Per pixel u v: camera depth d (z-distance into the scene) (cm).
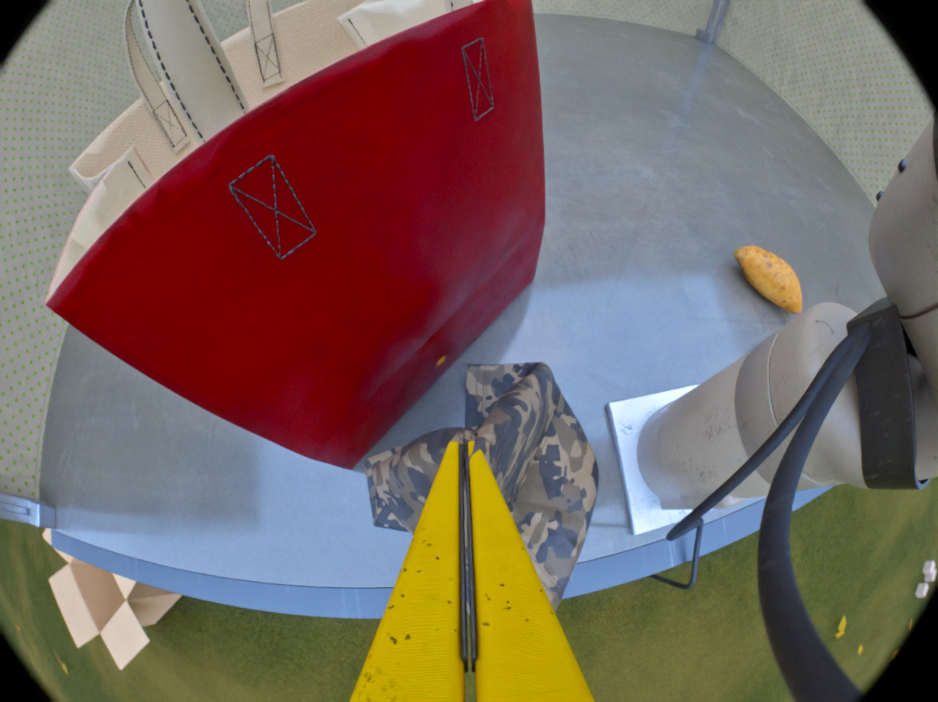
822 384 8.6
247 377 14.2
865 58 25.2
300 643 86.8
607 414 30.8
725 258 37.0
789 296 30.6
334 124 9.5
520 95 16.2
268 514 28.8
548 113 50.2
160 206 7.4
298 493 29.6
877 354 7.0
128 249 7.5
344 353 17.8
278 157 9.0
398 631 6.9
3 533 89.5
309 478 30.1
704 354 32.3
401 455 21.9
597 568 25.7
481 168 16.7
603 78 56.4
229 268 10.4
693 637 78.0
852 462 7.8
